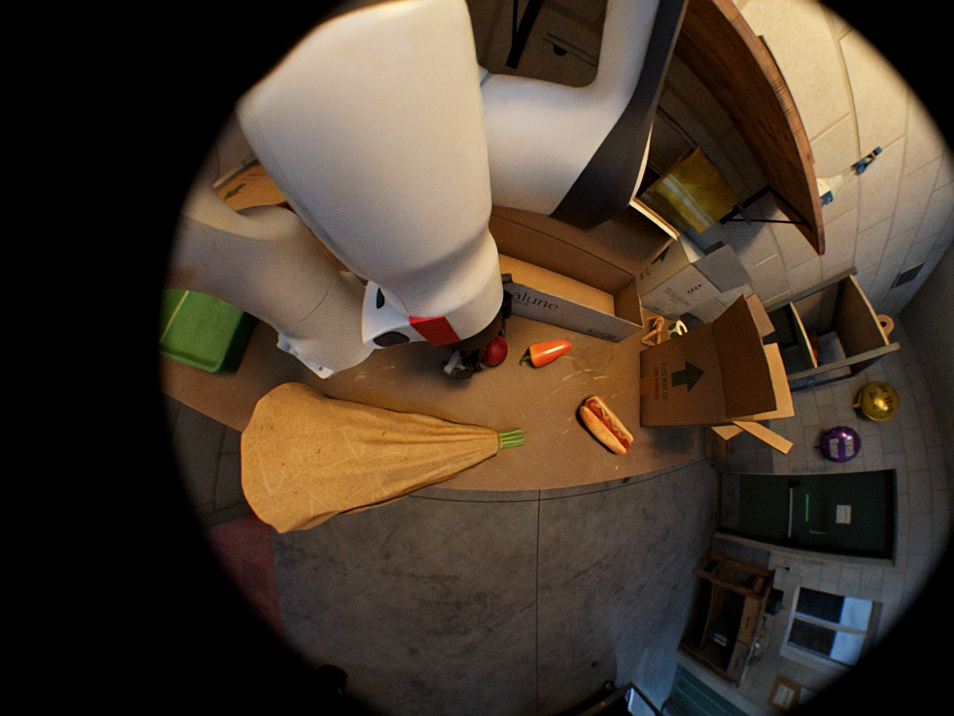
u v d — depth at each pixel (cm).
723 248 35.2
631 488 135.2
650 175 40.3
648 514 133.7
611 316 38.4
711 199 36.7
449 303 9.5
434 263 6.5
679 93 20.4
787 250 51.9
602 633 68.8
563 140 6.8
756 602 61.1
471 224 6.7
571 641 58.5
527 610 62.9
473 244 7.9
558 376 39.5
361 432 12.8
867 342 44.1
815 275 57.5
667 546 129.9
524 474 29.5
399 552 49.3
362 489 10.5
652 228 35.7
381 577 36.8
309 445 7.7
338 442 10.2
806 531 86.1
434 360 28.2
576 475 34.0
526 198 10.2
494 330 18.7
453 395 28.2
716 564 140.8
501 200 10.6
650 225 35.1
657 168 39.1
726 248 34.9
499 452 28.9
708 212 40.4
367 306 10.2
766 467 149.2
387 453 14.0
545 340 40.7
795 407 140.8
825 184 18.2
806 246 46.5
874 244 27.9
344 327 15.8
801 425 129.5
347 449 10.8
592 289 53.1
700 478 183.9
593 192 9.1
